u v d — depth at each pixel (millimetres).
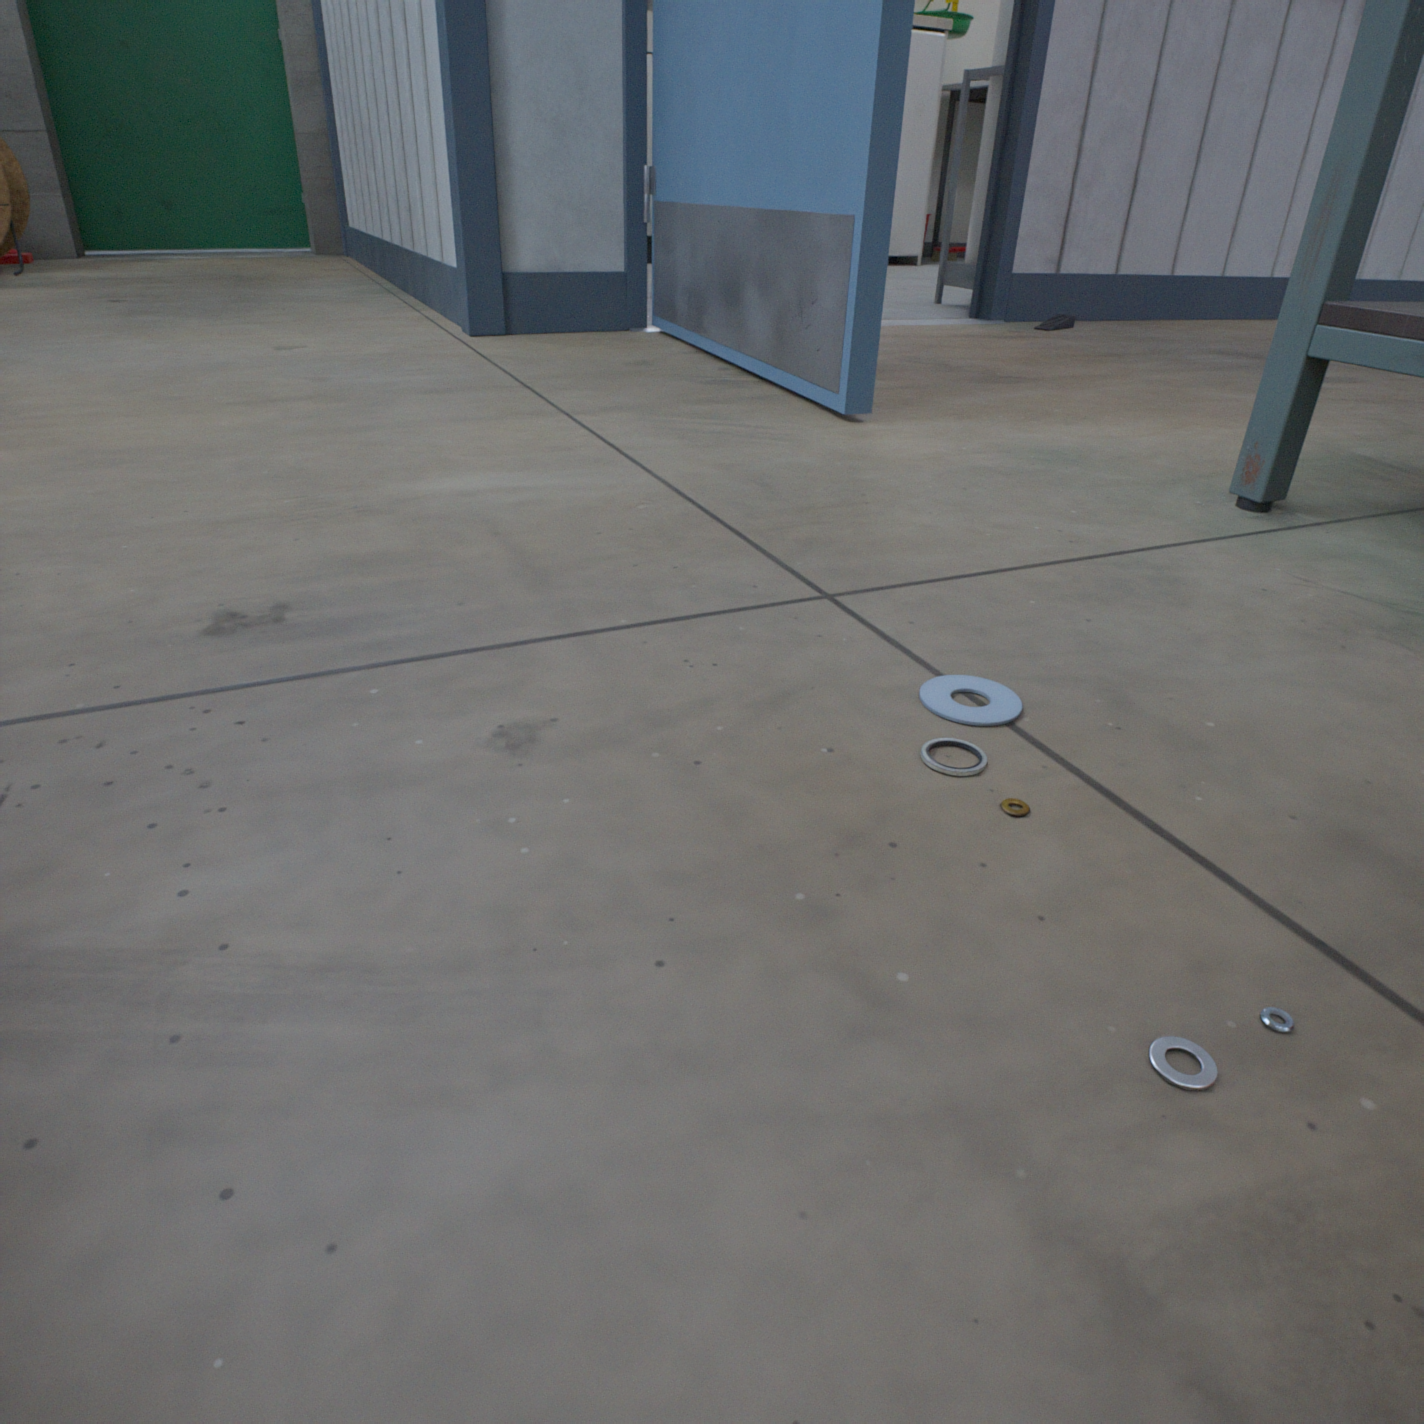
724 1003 350
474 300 1791
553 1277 259
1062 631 660
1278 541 858
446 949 370
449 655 597
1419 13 727
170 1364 235
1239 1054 335
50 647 591
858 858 429
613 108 1758
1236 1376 240
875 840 441
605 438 1116
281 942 370
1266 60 2293
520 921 385
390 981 354
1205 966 373
